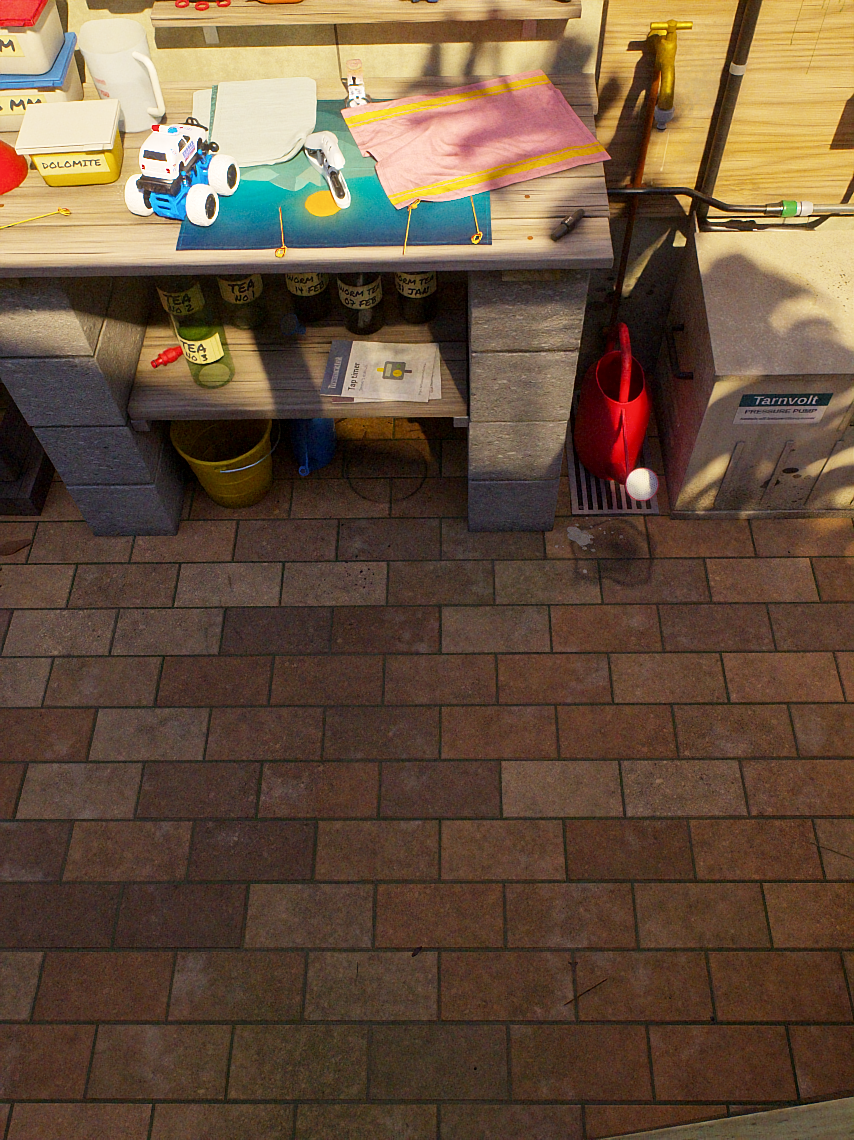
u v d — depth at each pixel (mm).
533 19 1568
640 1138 622
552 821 1760
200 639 1985
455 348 1871
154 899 1699
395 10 1557
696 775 1800
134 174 1547
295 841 1750
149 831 1766
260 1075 1544
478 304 1549
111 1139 1500
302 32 1651
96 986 1622
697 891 1686
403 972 1623
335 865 1724
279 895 1697
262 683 1926
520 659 1942
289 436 2281
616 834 1744
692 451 1927
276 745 1853
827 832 1737
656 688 1901
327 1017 1588
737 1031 1563
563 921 1663
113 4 1613
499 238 1440
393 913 1677
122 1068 1554
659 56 1597
